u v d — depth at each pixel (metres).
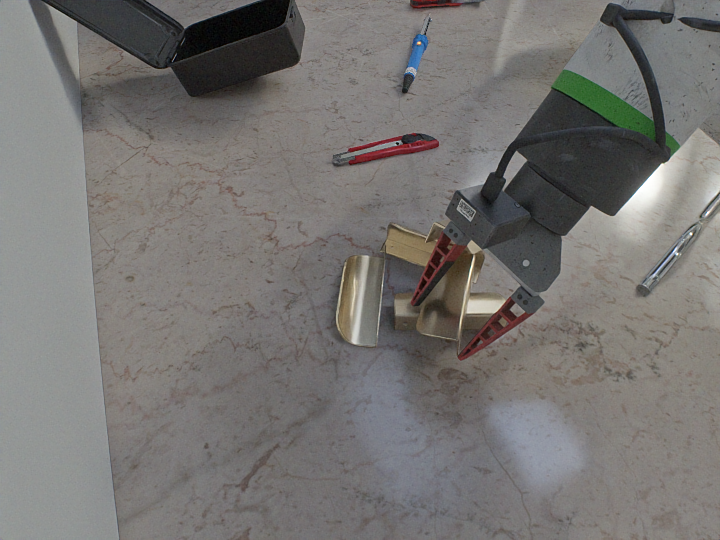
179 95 0.743
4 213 0.345
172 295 0.499
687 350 0.468
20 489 0.252
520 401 0.431
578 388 0.440
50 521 0.270
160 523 0.361
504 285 0.516
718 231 0.575
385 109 0.727
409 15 0.945
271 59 0.683
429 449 0.403
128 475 0.383
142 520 0.362
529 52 0.857
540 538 0.360
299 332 0.474
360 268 0.520
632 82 0.284
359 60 0.822
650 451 0.403
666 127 0.291
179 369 0.445
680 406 0.430
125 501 0.370
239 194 0.599
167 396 0.428
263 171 0.628
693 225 0.543
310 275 0.519
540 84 0.785
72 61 0.758
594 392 0.438
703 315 0.495
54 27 0.700
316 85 0.767
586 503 0.376
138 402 0.423
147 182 0.611
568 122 0.312
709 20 0.257
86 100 0.733
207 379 0.439
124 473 0.384
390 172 0.632
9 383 0.278
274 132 0.684
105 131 0.681
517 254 0.373
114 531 0.349
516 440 0.409
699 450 0.404
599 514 0.371
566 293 0.510
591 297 0.508
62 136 0.566
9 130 0.404
